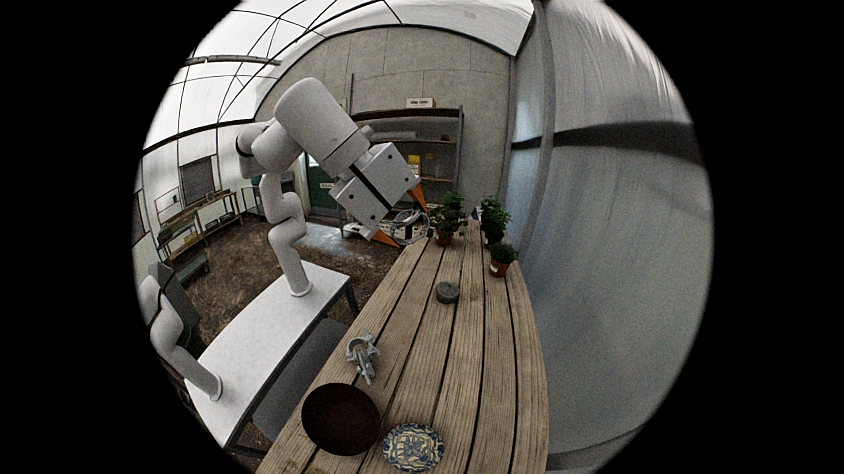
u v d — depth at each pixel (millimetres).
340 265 1943
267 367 299
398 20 1132
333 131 163
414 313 540
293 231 553
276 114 124
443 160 2129
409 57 1569
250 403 159
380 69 1720
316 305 588
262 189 411
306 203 3161
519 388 292
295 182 2965
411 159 1952
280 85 2034
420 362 385
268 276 1556
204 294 910
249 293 1246
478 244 985
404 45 1480
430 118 1927
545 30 373
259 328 412
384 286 646
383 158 223
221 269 1393
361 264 2000
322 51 1623
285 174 2903
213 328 670
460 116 1471
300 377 550
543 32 390
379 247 2376
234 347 289
